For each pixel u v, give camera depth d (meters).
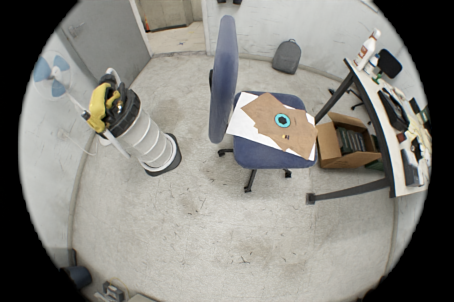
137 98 0.548
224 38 0.228
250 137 0.610
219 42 0.230
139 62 1.448
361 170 0.979
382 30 0.504
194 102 1.276
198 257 0.773
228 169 1.024
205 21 1.147
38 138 0.449
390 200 0.804
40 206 0.407
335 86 1.432
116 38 0.924
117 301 0.456
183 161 1.050
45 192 0.500
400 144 0.287
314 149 0.584
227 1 0.914
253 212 0.900
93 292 0.460
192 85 1.373
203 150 1.084
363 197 0.873
